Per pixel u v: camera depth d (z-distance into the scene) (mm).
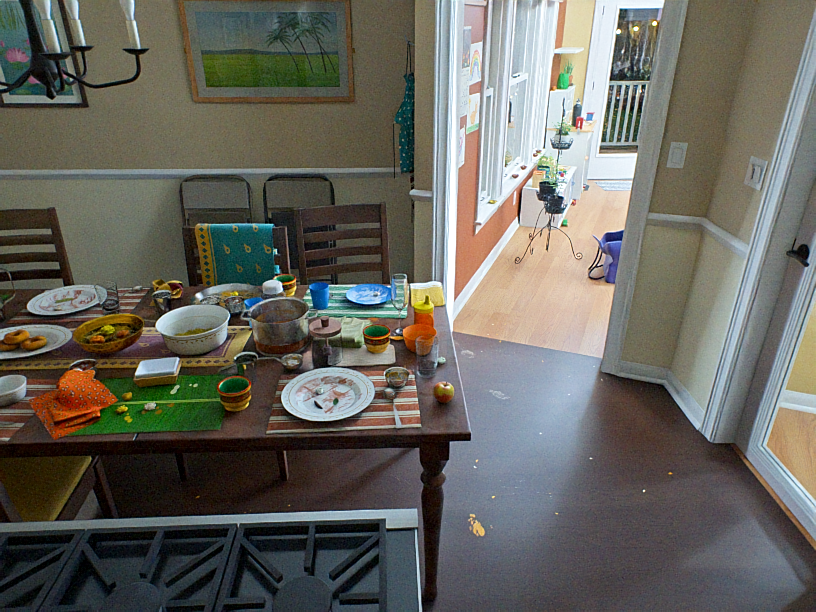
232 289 2394
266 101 3474
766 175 2286
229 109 3506
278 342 1891
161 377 1747
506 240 5115
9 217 2714
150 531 1068
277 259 2523
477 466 2551
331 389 1740
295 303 2024
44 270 2816
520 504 2351
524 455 2615
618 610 1933
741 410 2613
